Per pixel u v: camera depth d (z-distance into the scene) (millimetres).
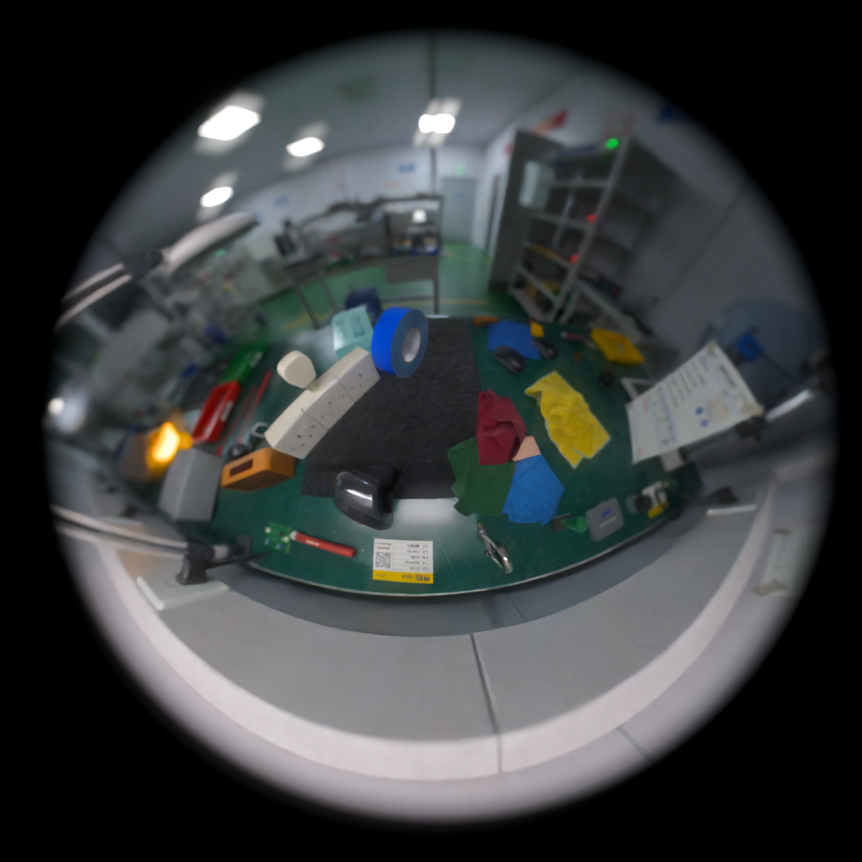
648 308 734
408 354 370
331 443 313
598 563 213
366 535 243
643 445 267
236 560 131
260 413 352
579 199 809
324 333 501
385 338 268
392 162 2063
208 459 233
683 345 577
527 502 256
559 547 229
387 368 313
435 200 811
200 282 785
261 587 158
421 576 216
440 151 1883
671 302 568
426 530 250
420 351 381
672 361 684
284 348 479
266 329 1984
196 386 416
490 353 436
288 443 246
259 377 400
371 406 352
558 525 234
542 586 204
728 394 92
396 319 261
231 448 268
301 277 970
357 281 2572
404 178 2531
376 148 1631
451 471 291
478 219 3718
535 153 584
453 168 2333
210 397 348
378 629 137
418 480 284
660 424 233
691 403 165
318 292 2486
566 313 1187
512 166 752
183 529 182
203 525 203
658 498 238
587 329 544
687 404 173
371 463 296
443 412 345
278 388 390
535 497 254
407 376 374
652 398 268
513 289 2001
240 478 198
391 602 203
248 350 489
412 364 372
